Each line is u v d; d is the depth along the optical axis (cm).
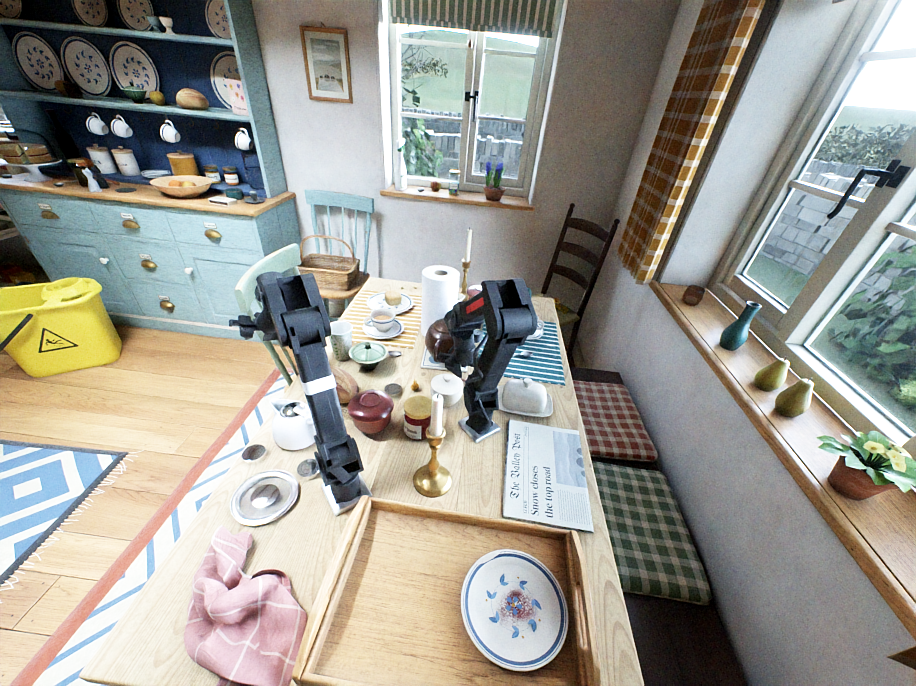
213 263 216.9
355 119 205.1
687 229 140.7
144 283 229.7
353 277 223.1
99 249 218.2
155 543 139.9
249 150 218.9
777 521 83.7
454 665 56.9
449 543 72.1
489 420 93.8
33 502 148.8
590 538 76.0
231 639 56.0
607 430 139.6
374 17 179.0
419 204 229.0
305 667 53.1
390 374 113.5
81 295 207.1
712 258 146.1
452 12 184.0
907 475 66.8
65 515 145.7
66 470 161.3
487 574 67.2
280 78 197.3
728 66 104.6
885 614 61.3
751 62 112.7
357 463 76.1
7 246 276.6
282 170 223.1
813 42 107.0
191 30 187.8
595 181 211.7
